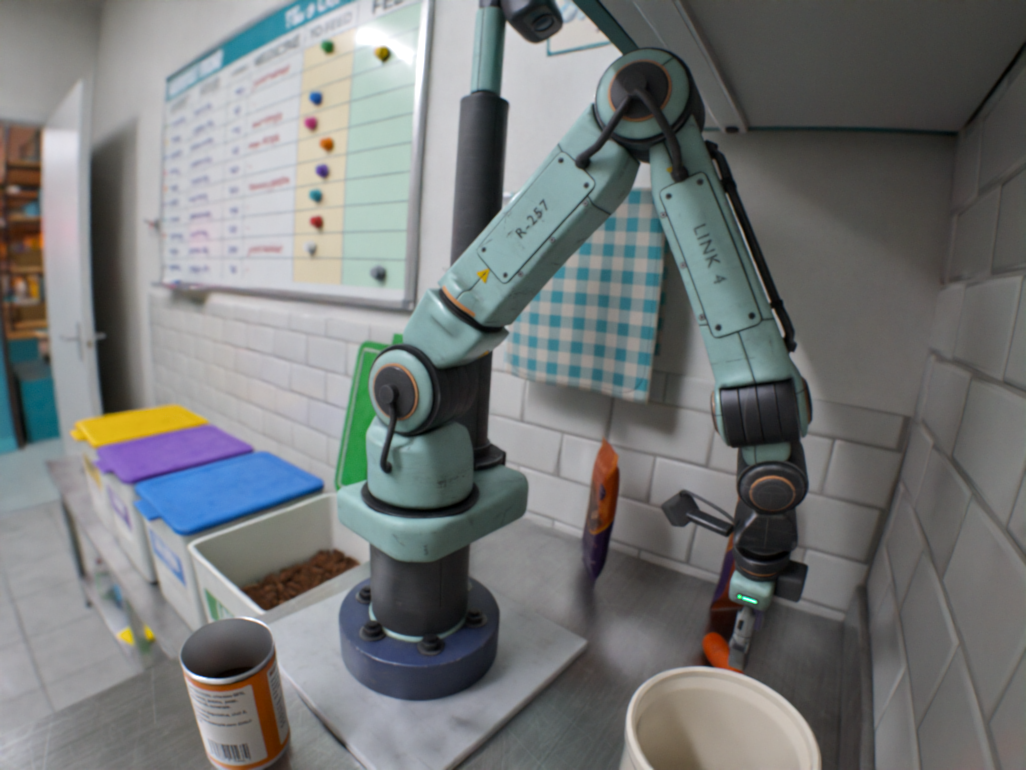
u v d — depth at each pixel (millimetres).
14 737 308
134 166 1717
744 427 295
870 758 313
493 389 843
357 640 444
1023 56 245
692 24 308
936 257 472
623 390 647
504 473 529
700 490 668
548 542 768
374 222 934
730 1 286
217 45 1214
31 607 1517
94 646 1419
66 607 1567
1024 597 182
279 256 1135
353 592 517
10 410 2881
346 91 933
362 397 948
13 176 2910
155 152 1573
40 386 3022
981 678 198
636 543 734
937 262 473
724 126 514
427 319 401
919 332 495
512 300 378
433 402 407
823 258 544
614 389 657
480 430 545
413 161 854
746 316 291
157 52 1513
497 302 373
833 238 533
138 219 1731
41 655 1316
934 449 399
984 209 336
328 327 1074
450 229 852
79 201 1541
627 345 632
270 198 1130
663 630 568
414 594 441
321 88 976
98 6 1926
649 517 717
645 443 704
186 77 1349
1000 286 289
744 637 384
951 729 209
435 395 405
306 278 1082
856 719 365
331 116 967
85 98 1463
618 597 633
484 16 452
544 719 432
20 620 1438
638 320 617
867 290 521
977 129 358
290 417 1218
